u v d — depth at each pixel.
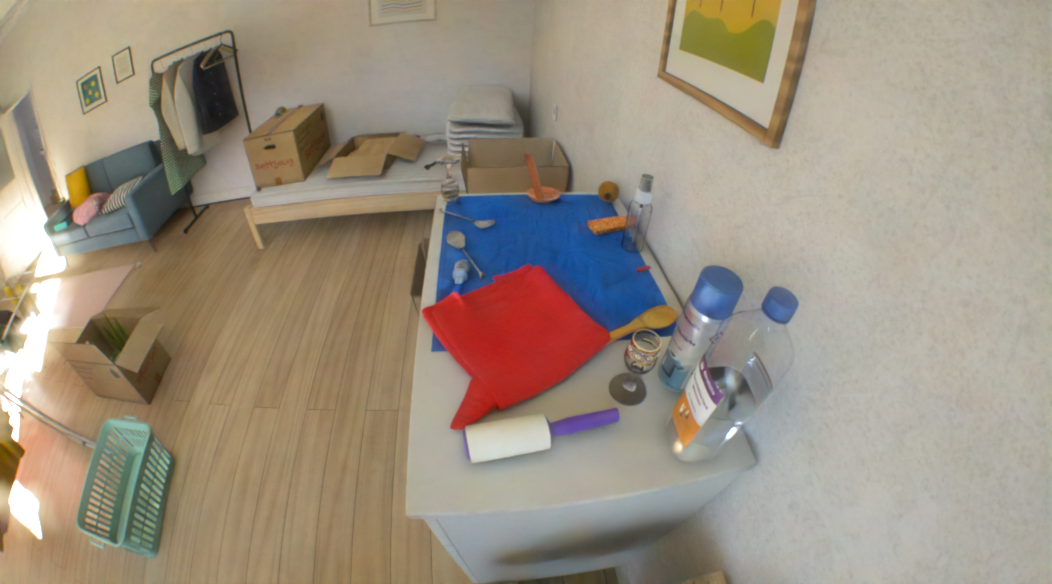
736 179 0.538
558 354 0.588
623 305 0.704
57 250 1.789
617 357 0.613
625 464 0.475
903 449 0.248
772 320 0.328
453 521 0.458
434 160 2.464
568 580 1.076
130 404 1.264
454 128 2.191
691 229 0.691
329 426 1.437
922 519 0.202
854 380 0.328
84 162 2.035
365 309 1.964
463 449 0.480
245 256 2.248
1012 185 0.132
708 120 0.591
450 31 2.383
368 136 2.565
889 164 0.266
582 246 0.835
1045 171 0.095
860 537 0.276
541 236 0.854
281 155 2.059
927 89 0.197
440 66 2.551
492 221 0.872
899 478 0.245
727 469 0.466
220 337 1.706
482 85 2.486
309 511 1.150
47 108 1.400
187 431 1.264
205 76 1.819
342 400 1.540
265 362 1.632
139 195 1.920
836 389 0.355
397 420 1.502
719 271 0.466
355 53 2.353
